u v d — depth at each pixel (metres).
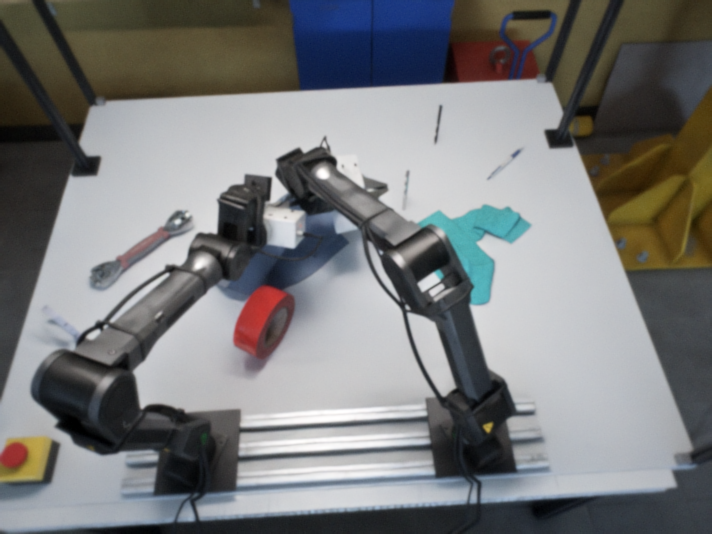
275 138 1.361
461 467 0.901
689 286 2.046
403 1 1.597
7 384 1.021
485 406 0.803
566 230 1.192
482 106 1.411
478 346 0.743
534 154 1.316
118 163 1.324
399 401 0.990
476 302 1.092
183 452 0.759
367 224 0.753
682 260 2.083
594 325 1.066
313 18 1.635
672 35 2.153
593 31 2.127
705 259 2.084
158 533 1.602
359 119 1.393
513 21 2.078
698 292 2.031
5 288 2.094
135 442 0.653
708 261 2.079
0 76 2.219
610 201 2.246
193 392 1.006
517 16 1.576
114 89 2.293
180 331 1.075
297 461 0.936
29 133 2.479
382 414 0.957
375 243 0.748
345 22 1.649
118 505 0.905
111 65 2.191
